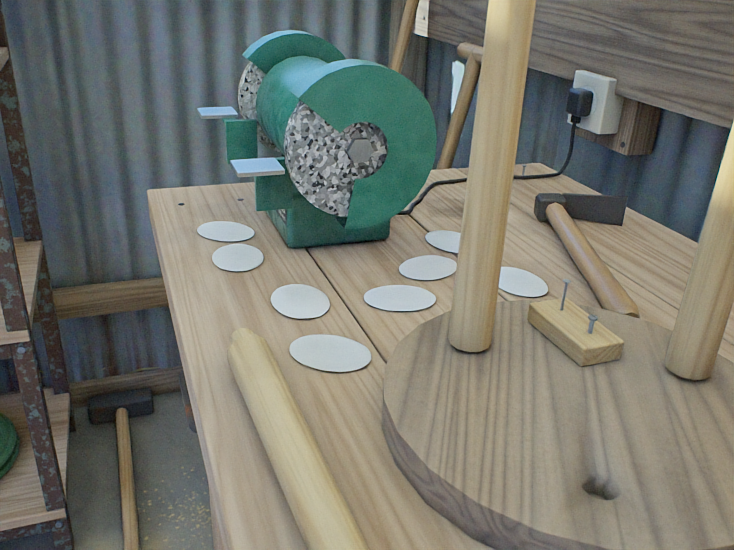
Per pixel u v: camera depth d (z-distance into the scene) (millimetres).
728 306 498
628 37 987
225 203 928
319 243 802
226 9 1630
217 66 1693
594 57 1061
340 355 582
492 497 406
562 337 557
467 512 411
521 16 438
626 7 984
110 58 1591
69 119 1615
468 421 472
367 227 814
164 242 800
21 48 1519
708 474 433
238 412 517
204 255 772
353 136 694
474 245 509
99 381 1905
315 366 573
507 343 568
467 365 536
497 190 488
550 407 490
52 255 1746
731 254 478
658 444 458
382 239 839
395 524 423
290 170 687
